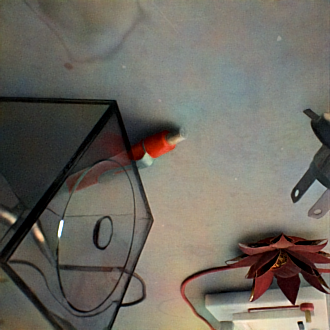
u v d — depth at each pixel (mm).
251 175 197
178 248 270
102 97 153
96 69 142
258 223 239
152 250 273
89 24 127
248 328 372
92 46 134
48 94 152
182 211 227
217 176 198
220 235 253
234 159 186
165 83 147
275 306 329
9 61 139
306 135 171
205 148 179
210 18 125
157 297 360
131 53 136
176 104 156
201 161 187
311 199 216
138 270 304
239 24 126
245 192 210
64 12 123
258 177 198
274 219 235
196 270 304
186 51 135
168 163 189
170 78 145
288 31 128
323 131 137
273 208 224
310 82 146
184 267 299
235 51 135
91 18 125
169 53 136
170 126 167
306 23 126
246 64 140
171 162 188
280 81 146
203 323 435
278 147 178
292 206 222
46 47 134
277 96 152
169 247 269
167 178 199
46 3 121
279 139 174
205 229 246
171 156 184
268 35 130
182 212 228
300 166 190
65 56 137
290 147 178
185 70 142
